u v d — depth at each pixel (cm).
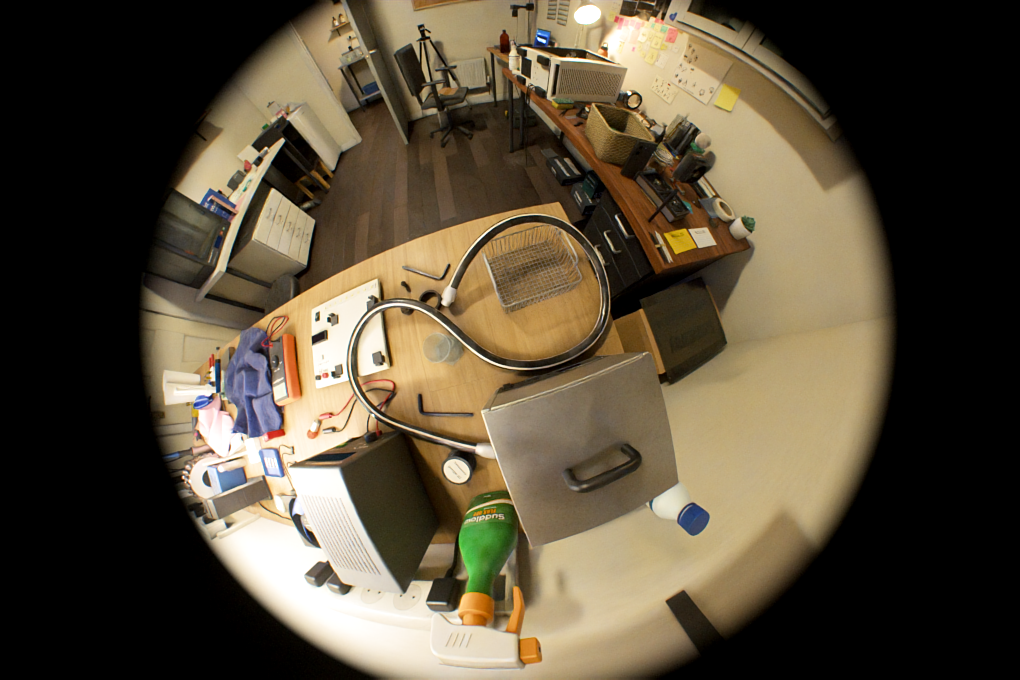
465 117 169.0
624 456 14.2
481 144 154.5
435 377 28.7
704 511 11.3
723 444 23.5
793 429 14.4
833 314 22.3
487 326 30.4
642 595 8.4
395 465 20.9
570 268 32.5
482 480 25.5
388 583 9.7
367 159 156.0
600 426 14.8
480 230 33.9
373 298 28.9
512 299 31.3
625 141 43.9
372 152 158.8
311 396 27.1
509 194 138.8
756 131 27.0
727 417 29.4
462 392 28.3
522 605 7.8
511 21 83.2
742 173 40.8
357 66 132.8
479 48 108.5
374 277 32.0
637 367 15.8
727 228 50.2
